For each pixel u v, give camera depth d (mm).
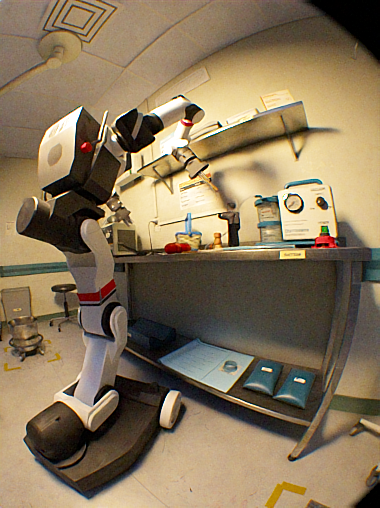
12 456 438
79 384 649
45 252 2534
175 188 1304
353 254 270
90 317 682
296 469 266
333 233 392
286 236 538
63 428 427
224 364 828
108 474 400
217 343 1126
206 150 938
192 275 1266
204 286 1193
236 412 733
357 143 321
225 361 854
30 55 632
